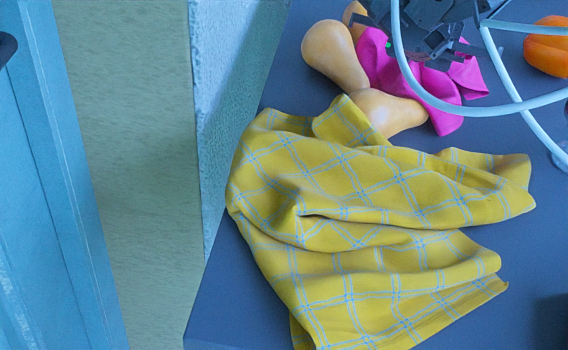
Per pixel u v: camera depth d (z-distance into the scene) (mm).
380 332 687
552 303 720
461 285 729
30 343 1075
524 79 966
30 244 991
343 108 816
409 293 695
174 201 1069
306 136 873
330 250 738
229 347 676
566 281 739
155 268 1204
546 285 735
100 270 1173
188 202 1064
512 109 521
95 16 852
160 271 1207
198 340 680
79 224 1052
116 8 837
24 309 1021
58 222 1047
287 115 898
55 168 960
